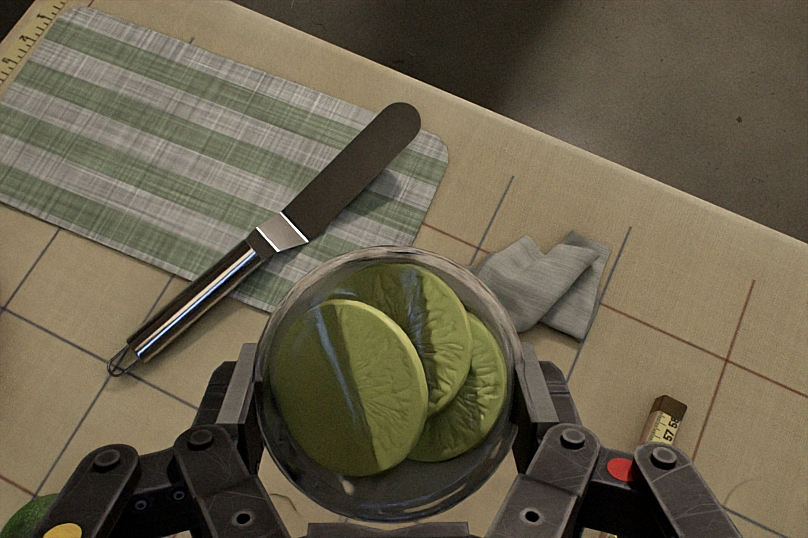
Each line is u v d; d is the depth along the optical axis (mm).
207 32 591
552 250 512
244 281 517
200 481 137
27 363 499
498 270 509
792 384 496
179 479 144
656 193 544
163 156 550
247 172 546
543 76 1609
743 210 1502
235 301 514
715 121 1572
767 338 507
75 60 579
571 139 1556
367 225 532
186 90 570
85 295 515
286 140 555
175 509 146
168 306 494
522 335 507
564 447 147
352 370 173
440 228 534
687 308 514
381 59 1622
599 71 1614
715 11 1670
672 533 128
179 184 543
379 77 577
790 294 518
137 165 548
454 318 174
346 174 528
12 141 554
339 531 128
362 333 170
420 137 557
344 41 1637
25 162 548
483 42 1638
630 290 518
